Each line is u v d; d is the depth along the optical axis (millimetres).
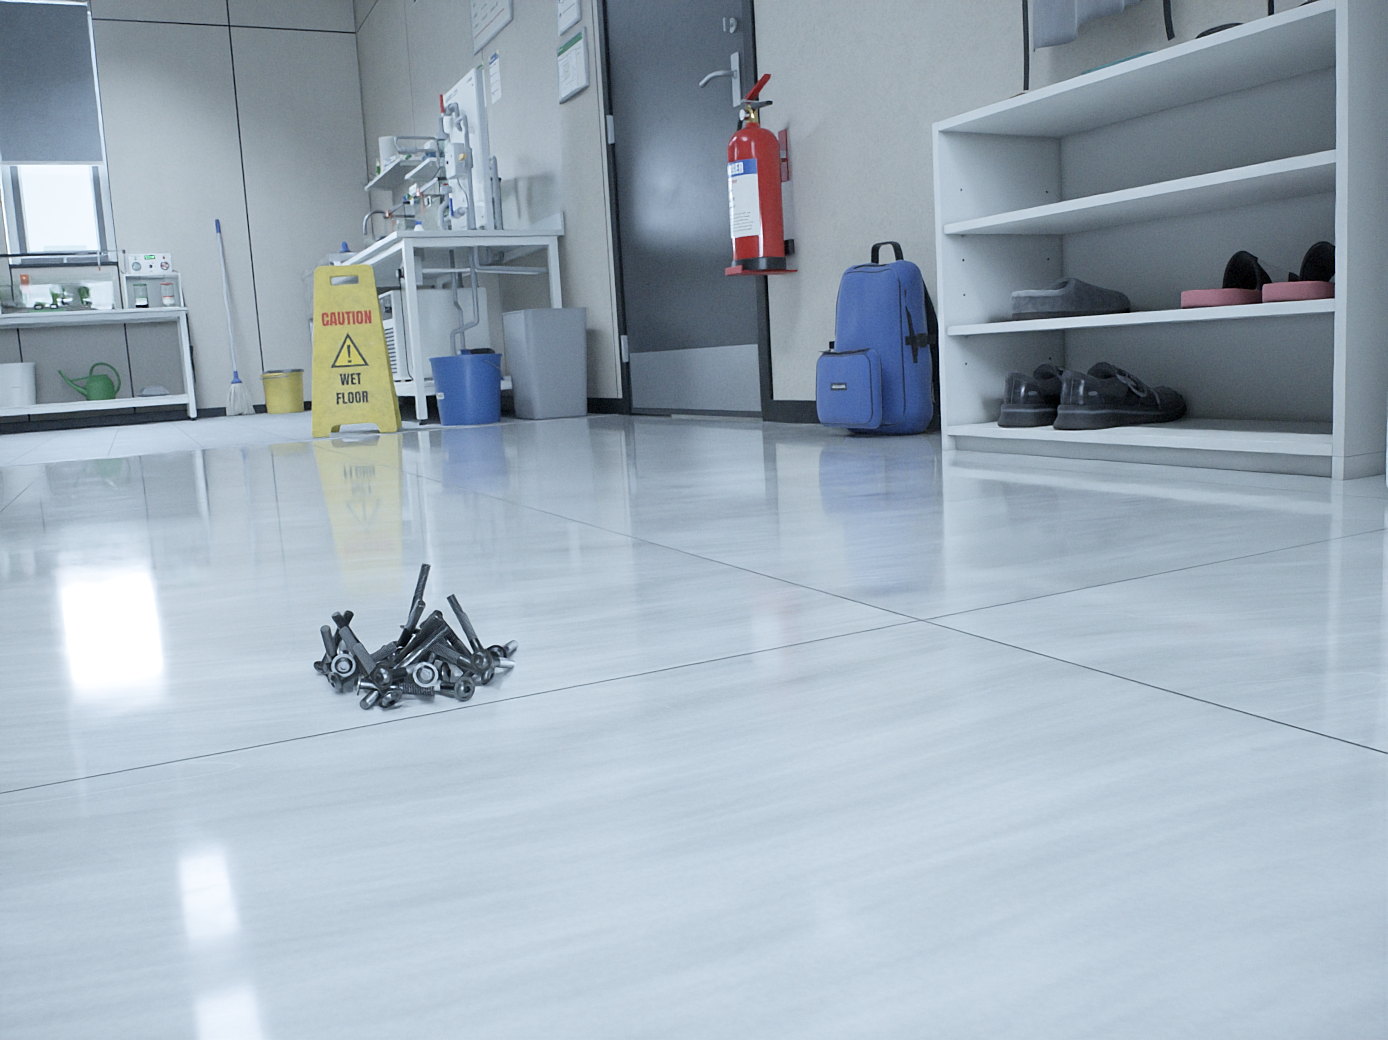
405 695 707
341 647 744
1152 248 1995
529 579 1071
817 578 996
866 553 1103
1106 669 673
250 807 532
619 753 579
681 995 354
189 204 7458
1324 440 1468
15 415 7129
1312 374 1748
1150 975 347
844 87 2813
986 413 2142
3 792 568
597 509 1556
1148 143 1974
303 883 448
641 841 471
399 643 755
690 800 512
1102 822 461
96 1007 363
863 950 374
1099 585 900
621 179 4089
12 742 652
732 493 1647
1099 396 1848
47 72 7070
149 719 684
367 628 902
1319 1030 313
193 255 7503
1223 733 553
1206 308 1571
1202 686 629
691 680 704
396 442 3403
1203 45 1514
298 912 423
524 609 939
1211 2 1859
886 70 2656
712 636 811
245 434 4615
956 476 1694
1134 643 725
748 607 898
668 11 3612
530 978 369
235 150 7550
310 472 2479
